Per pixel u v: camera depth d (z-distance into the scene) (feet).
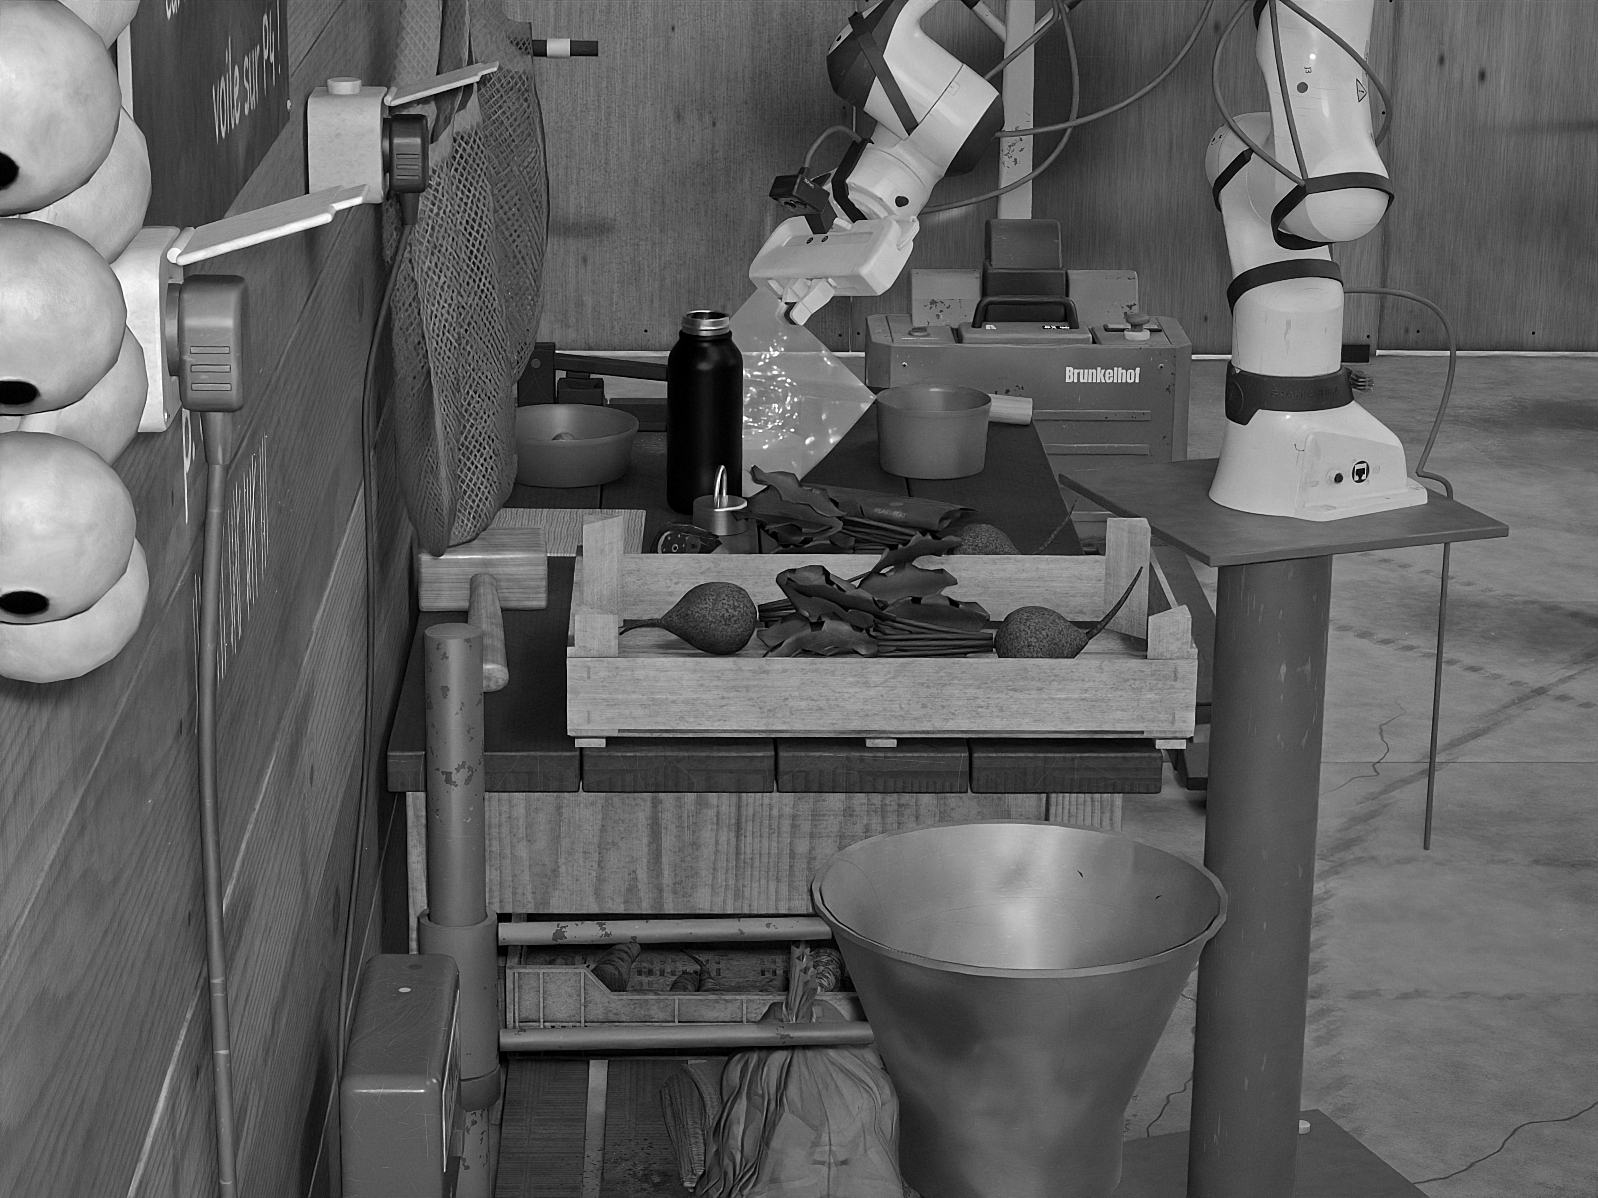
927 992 8.548
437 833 8.661
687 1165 11.691
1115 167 25.934
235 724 6.426
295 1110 7.471
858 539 11.111
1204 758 17.180
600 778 9.472
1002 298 20.489
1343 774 17.764
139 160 3.292
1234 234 11.981
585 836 9.622
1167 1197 13.166
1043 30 11.792
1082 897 9.296
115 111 3.144
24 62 3.060
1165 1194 13.189
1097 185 25.968
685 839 9.633
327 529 8.120
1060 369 20.353
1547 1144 13.740
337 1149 8.391
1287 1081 12.673
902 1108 9.009
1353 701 18.860
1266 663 12.189
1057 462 20.508
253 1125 6.685
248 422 6.622
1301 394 11.916
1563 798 17.469
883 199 11.800
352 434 8.740
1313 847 12.493
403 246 7.746
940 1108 8.780
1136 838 9.254
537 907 9.676
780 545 10.956
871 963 8.633
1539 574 21.177
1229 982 12.551
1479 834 16.977
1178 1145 13.588
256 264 6.737
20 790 4.305
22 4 3.082
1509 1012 14.954
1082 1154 8.839
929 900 9.285
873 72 11.596
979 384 20.363
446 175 9.349
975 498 11.926
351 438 8.714
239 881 6.461
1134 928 9.195
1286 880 12.425
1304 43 11.614
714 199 25.912
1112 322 20.819
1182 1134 13.681
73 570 3.206
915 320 20.782
